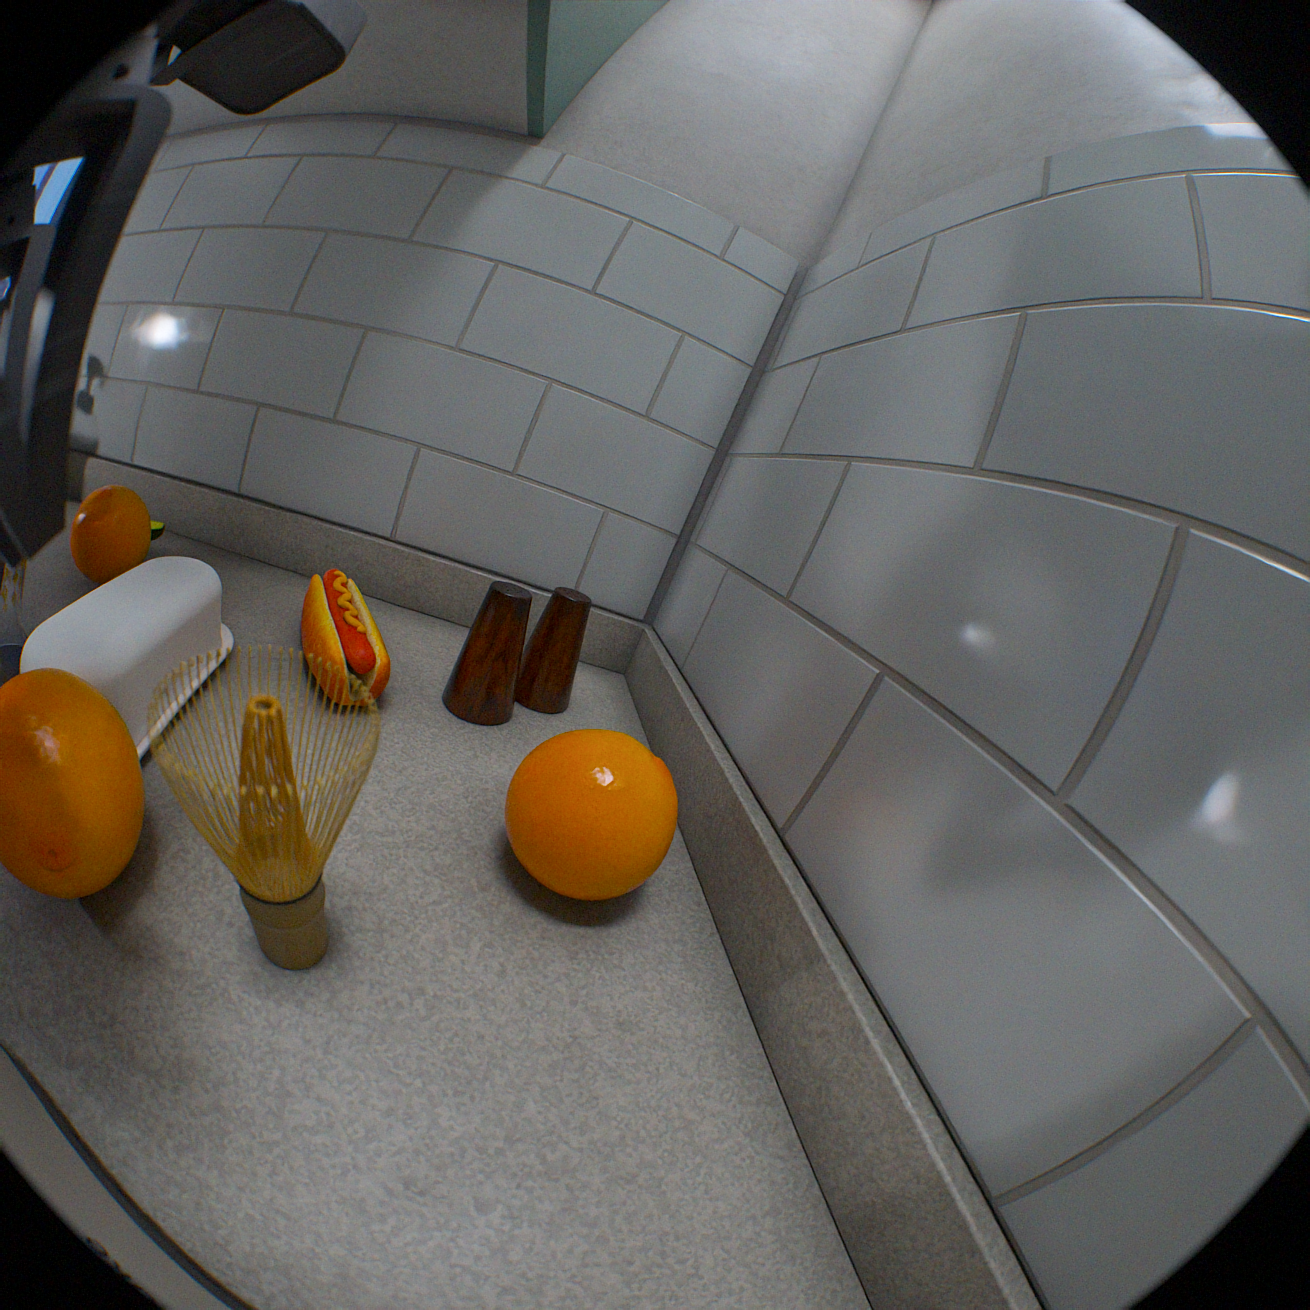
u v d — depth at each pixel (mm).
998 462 148
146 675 136
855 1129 97
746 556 345
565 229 317
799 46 205
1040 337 123
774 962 175
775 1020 159
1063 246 98
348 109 175
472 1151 82
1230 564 55
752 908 204
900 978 127
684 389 410
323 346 314
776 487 329
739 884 220
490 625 296
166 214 151
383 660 257
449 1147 80
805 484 292
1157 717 75
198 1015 71
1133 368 82
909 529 194
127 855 81
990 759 129
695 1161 99
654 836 185
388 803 210
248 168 172
